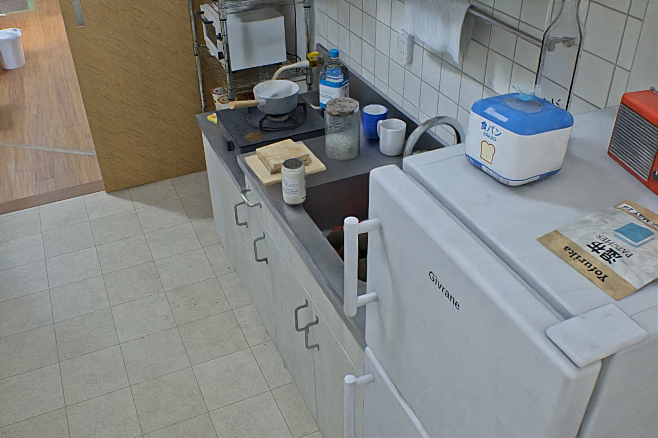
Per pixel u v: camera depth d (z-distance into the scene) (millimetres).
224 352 2395
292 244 1668
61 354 2392
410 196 953
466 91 1721
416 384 1063
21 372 2319
